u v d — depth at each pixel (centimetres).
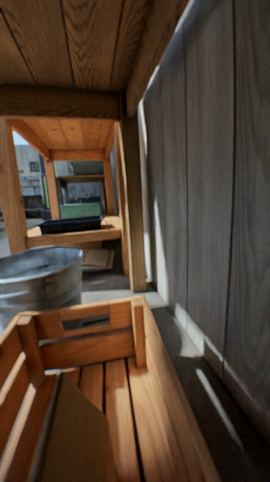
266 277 22.3
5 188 64.6
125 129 57.5
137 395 30.7
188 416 15.4
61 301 38.3
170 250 52.4
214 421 26.8
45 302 35.6
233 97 24.5
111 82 51.6
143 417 27.2
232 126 25.3
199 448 13.1
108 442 17.3
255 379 25.0
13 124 72.5
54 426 12.2
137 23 33.2
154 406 28.7
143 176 72.1
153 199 62.9
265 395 23.3
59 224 74.9
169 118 44.5
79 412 15.4
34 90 50.6
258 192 22.3
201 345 39.6
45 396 31.0
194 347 41.7
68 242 75.2
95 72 46.7
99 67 45.0
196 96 32.7
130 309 35.8
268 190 21.0
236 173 25.6
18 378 28.3
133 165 60.0
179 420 17.0
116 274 86.2
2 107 49.2
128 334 36.7
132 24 33.4
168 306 58.2
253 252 24.0
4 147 62.4
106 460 15.2
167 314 54.5
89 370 36.0
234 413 27.5
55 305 37.3
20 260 49.9
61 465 10.9
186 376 34.7
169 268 54.4
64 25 32.9
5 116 50.1
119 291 70.1
